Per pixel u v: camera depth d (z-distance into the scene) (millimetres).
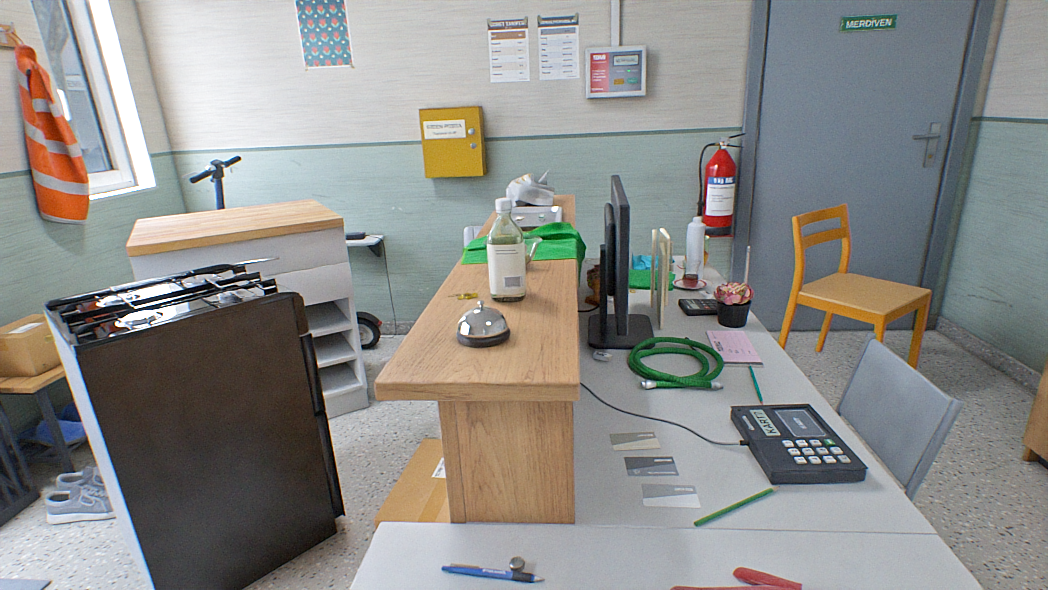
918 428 1059
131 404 1377
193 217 2502
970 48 2730
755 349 1375
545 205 1976
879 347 1225
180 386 1449
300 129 3159
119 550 1868
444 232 3289
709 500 874
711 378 1228
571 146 3066
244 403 1578
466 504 841
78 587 1728
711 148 3009
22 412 2360
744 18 2791
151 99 3111
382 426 2522
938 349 2991
